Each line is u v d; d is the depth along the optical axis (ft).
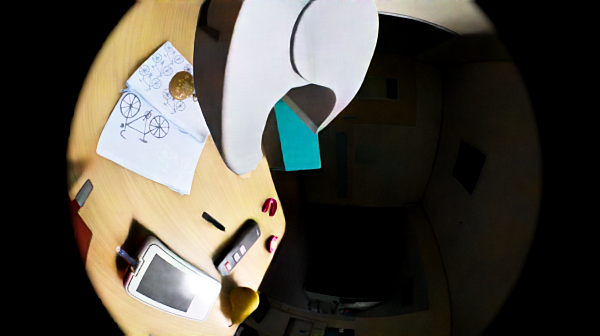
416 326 1.750
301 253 10.101
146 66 0.180
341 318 3.187
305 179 9.112
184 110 0.489
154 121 0.347
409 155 6.277
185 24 0.256
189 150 0.566
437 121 4.763
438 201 5.231
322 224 18.787
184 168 0.544
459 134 3.371
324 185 8.930
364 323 2.772
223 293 0.695
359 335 2.372
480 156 2.162
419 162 6.229
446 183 4.608
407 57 3.469
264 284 4.960
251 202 1.169
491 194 1.551
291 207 8.122
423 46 2.345
